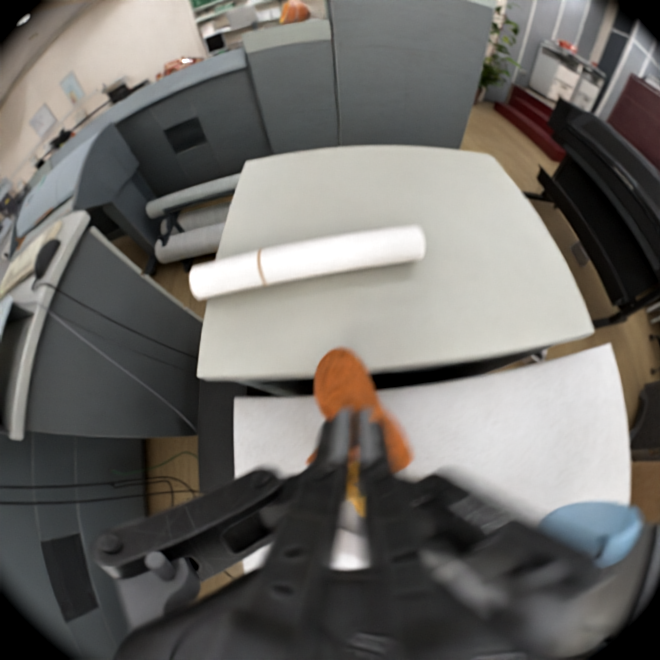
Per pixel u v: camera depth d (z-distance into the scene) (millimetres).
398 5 489
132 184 1084
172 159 1324
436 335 257
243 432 276
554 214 1441
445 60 740
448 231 318
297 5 594
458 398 271
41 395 246
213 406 676
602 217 849
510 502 203
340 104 1062
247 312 288
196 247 1258
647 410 625
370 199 354
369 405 112
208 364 264
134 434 499
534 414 246
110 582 343
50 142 2033
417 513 52
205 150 1332
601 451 195
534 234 310
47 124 1800
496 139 1993
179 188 1585
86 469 535
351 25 615
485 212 332
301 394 582
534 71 1799
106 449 676
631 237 658
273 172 411
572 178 1007
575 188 1010
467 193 353
